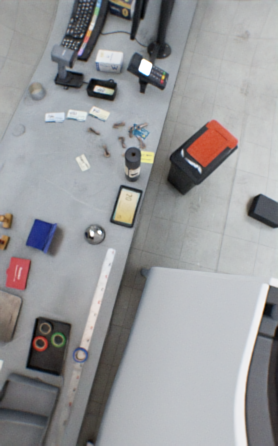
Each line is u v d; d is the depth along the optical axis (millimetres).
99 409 1615
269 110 2135
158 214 1913
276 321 174
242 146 2049
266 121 2109
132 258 1839
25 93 1076
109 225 956
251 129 2086
